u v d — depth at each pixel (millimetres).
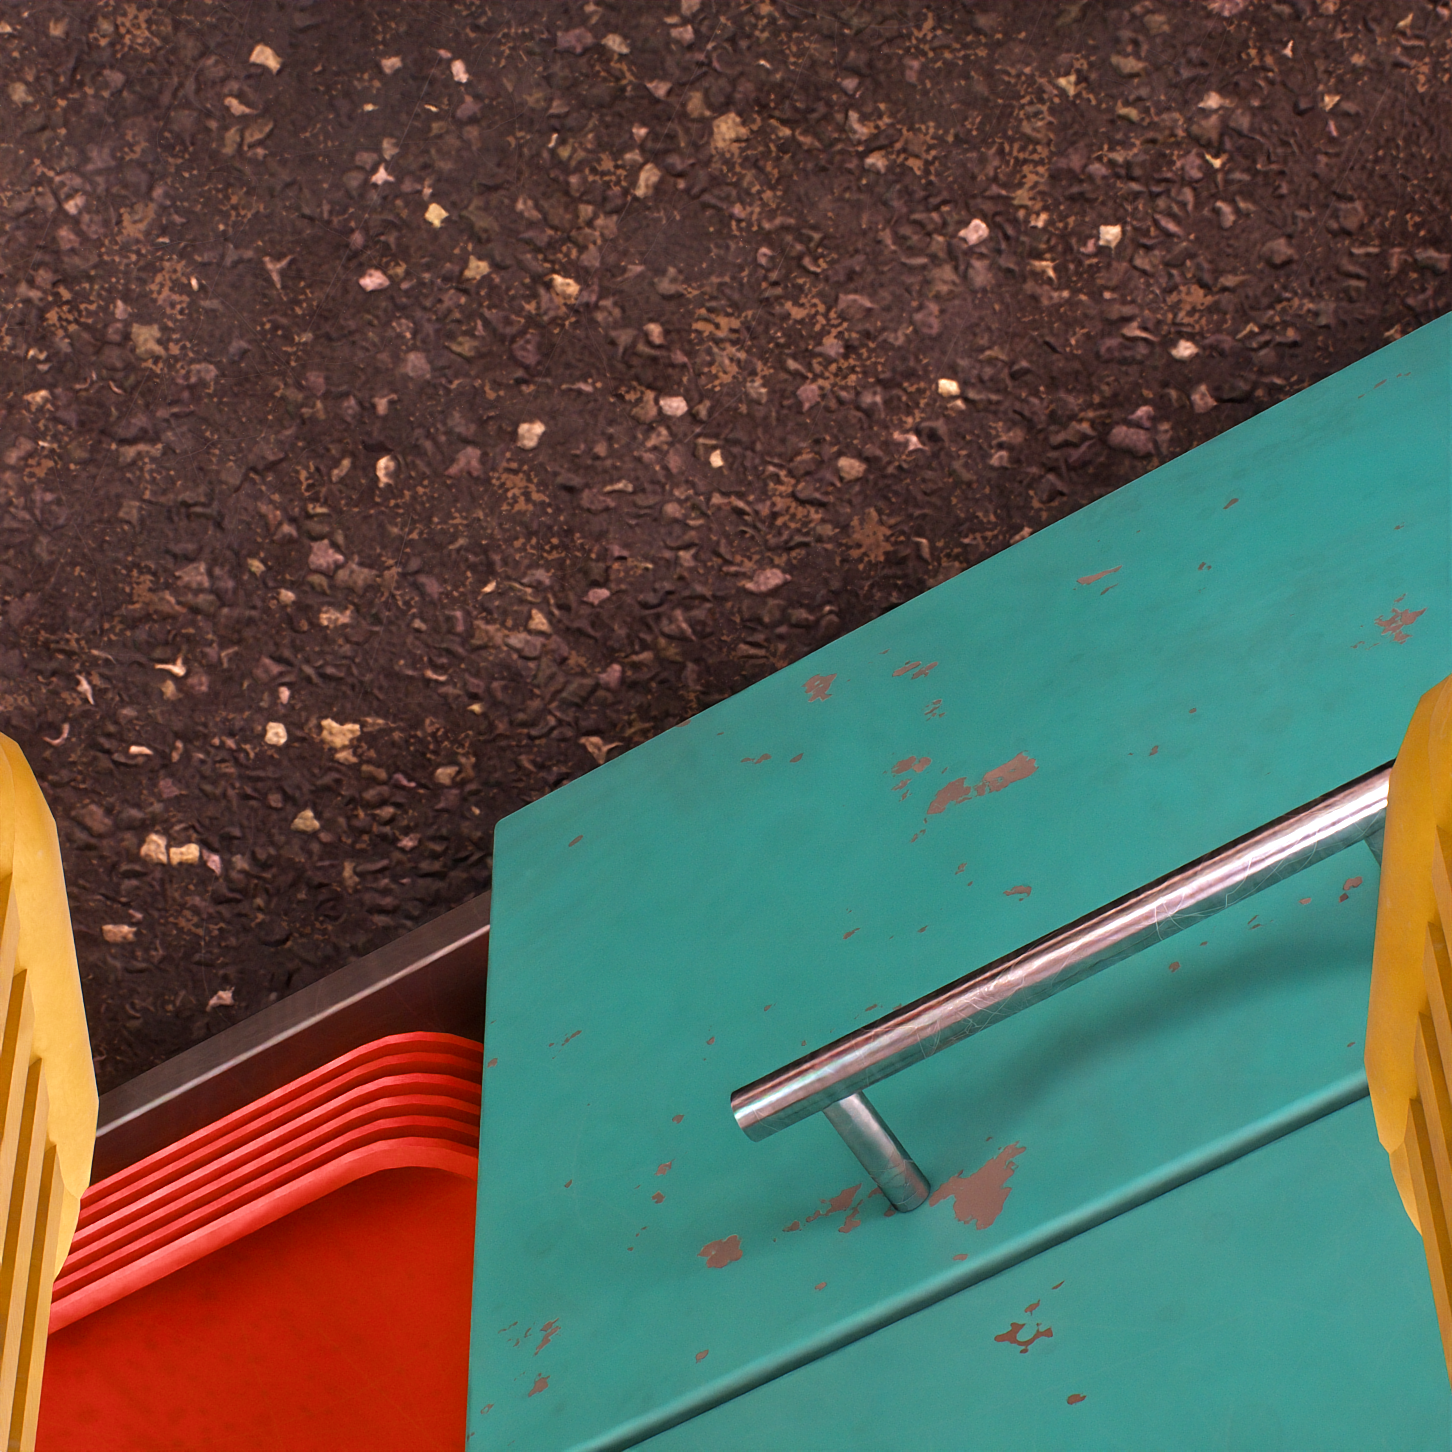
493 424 1039
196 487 1047
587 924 913
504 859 965
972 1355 702
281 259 1008
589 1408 757
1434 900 156
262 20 970
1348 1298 655
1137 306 1025
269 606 1069
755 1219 776
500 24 973
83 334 1019
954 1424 689
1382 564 837
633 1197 808
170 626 1072
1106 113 993
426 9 970
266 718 1090
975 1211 736
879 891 850
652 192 1001
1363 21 980
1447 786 152
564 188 1000
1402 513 849
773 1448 713
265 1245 979
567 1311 789
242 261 1008
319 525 1055
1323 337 1032
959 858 841
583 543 1061
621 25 974
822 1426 710
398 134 989
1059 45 981
